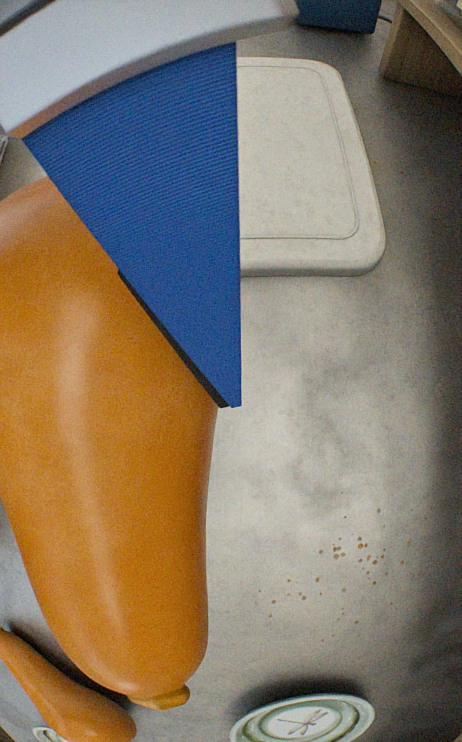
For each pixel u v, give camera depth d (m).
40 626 0.183
